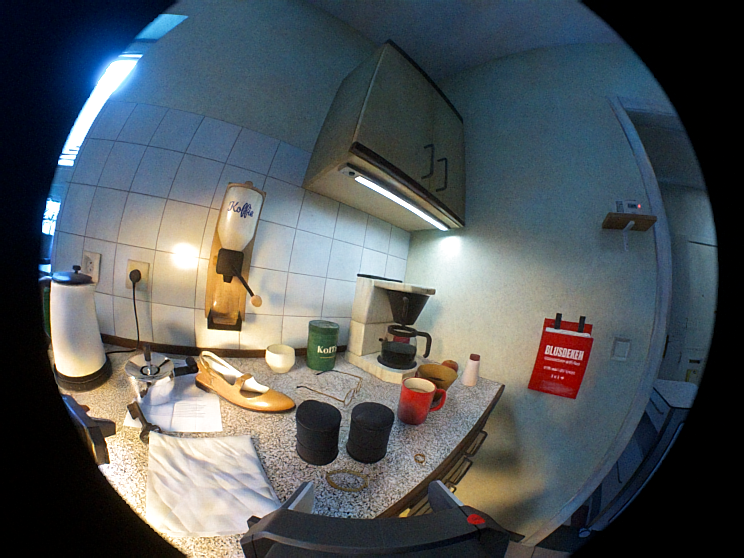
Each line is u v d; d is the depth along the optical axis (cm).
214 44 21.3
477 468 52.9
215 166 40.5
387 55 41.5
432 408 39.5
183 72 19.6
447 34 56.2
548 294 52.6
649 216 18.3
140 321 27.5
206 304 41.7
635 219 23.1
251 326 53.7
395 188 56.0
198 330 41.4
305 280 66.3
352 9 44.0
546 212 54.7
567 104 39.6
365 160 43.2
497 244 69.4
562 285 49.0
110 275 19.8
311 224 66.1
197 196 38.5
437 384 43.9
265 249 55.8
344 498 15.5
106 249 18.2
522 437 45.6
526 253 60.3
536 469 35.2
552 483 26.9
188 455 11.5
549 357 44.9
